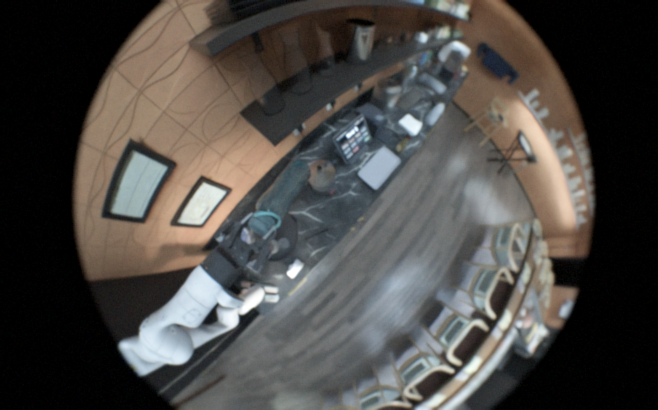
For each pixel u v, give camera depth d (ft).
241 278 2.473
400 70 3.435
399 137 3.064
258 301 2.146
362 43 1.198
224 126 1.338
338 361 4.301
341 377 4.038
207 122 1.120
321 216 2.749
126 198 0.593
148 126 0.570
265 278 2.490
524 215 5.543
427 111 3.358
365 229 5.582
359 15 1.157
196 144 1.167
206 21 0.361
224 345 1.466
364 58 1.419
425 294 4.949
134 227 0.784
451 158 6.291
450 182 6.004
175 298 0.415
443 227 5.554
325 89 1.409
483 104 5.429
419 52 1.801
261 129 1.295
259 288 2.282
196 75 0.681
